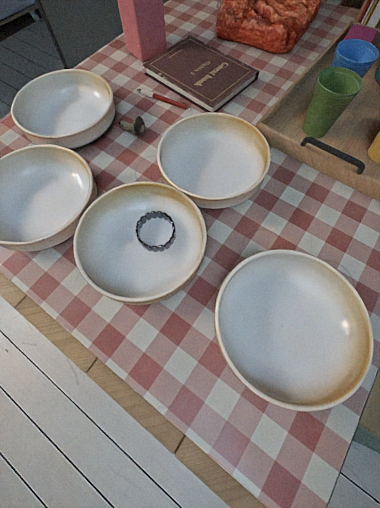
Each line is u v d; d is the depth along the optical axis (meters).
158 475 0.898
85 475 0.901
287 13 0.641
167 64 0.601
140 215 0.448
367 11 0.650
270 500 0.297
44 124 0.545
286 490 0.300
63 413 0.978
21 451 0.932
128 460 0.917
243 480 0.304
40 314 0.424
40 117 0.550
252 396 0.340
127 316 0.385
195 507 0.862
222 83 0.570
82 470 0.907
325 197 0.468
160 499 0.872
